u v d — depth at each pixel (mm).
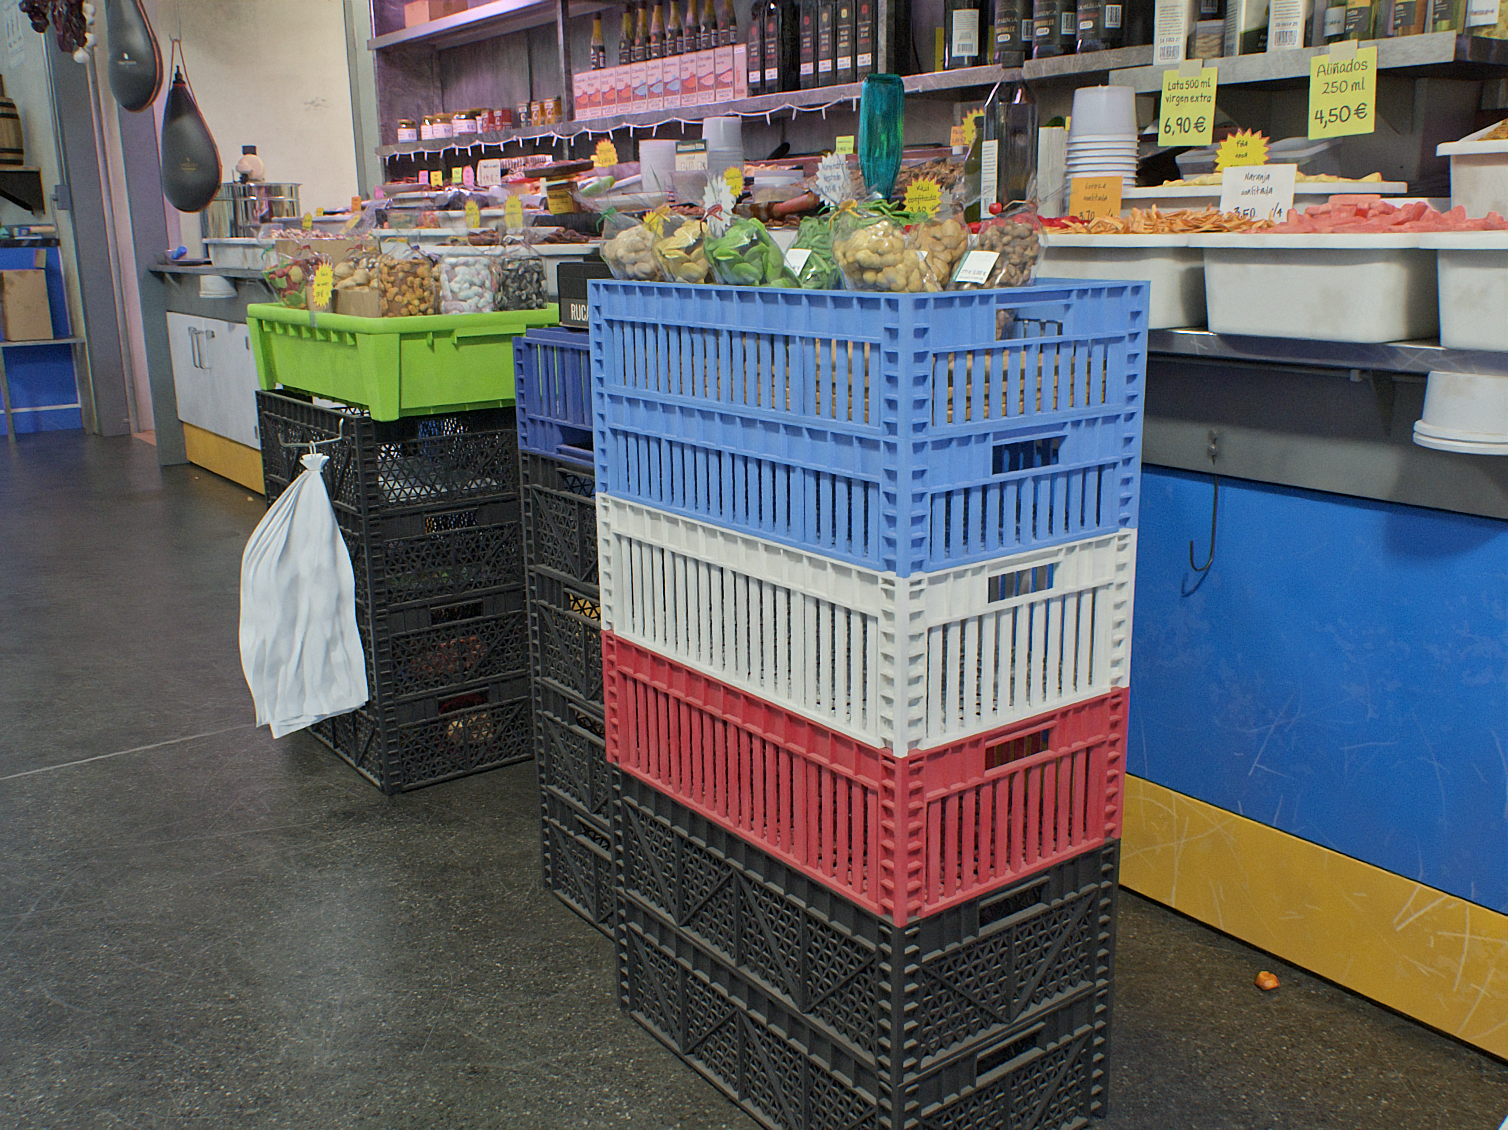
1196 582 1780
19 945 1871
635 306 1429
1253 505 1695
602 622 1573
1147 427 1786
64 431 6678
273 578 2177
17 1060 1612
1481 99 2302
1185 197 1977
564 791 1907
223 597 3624
